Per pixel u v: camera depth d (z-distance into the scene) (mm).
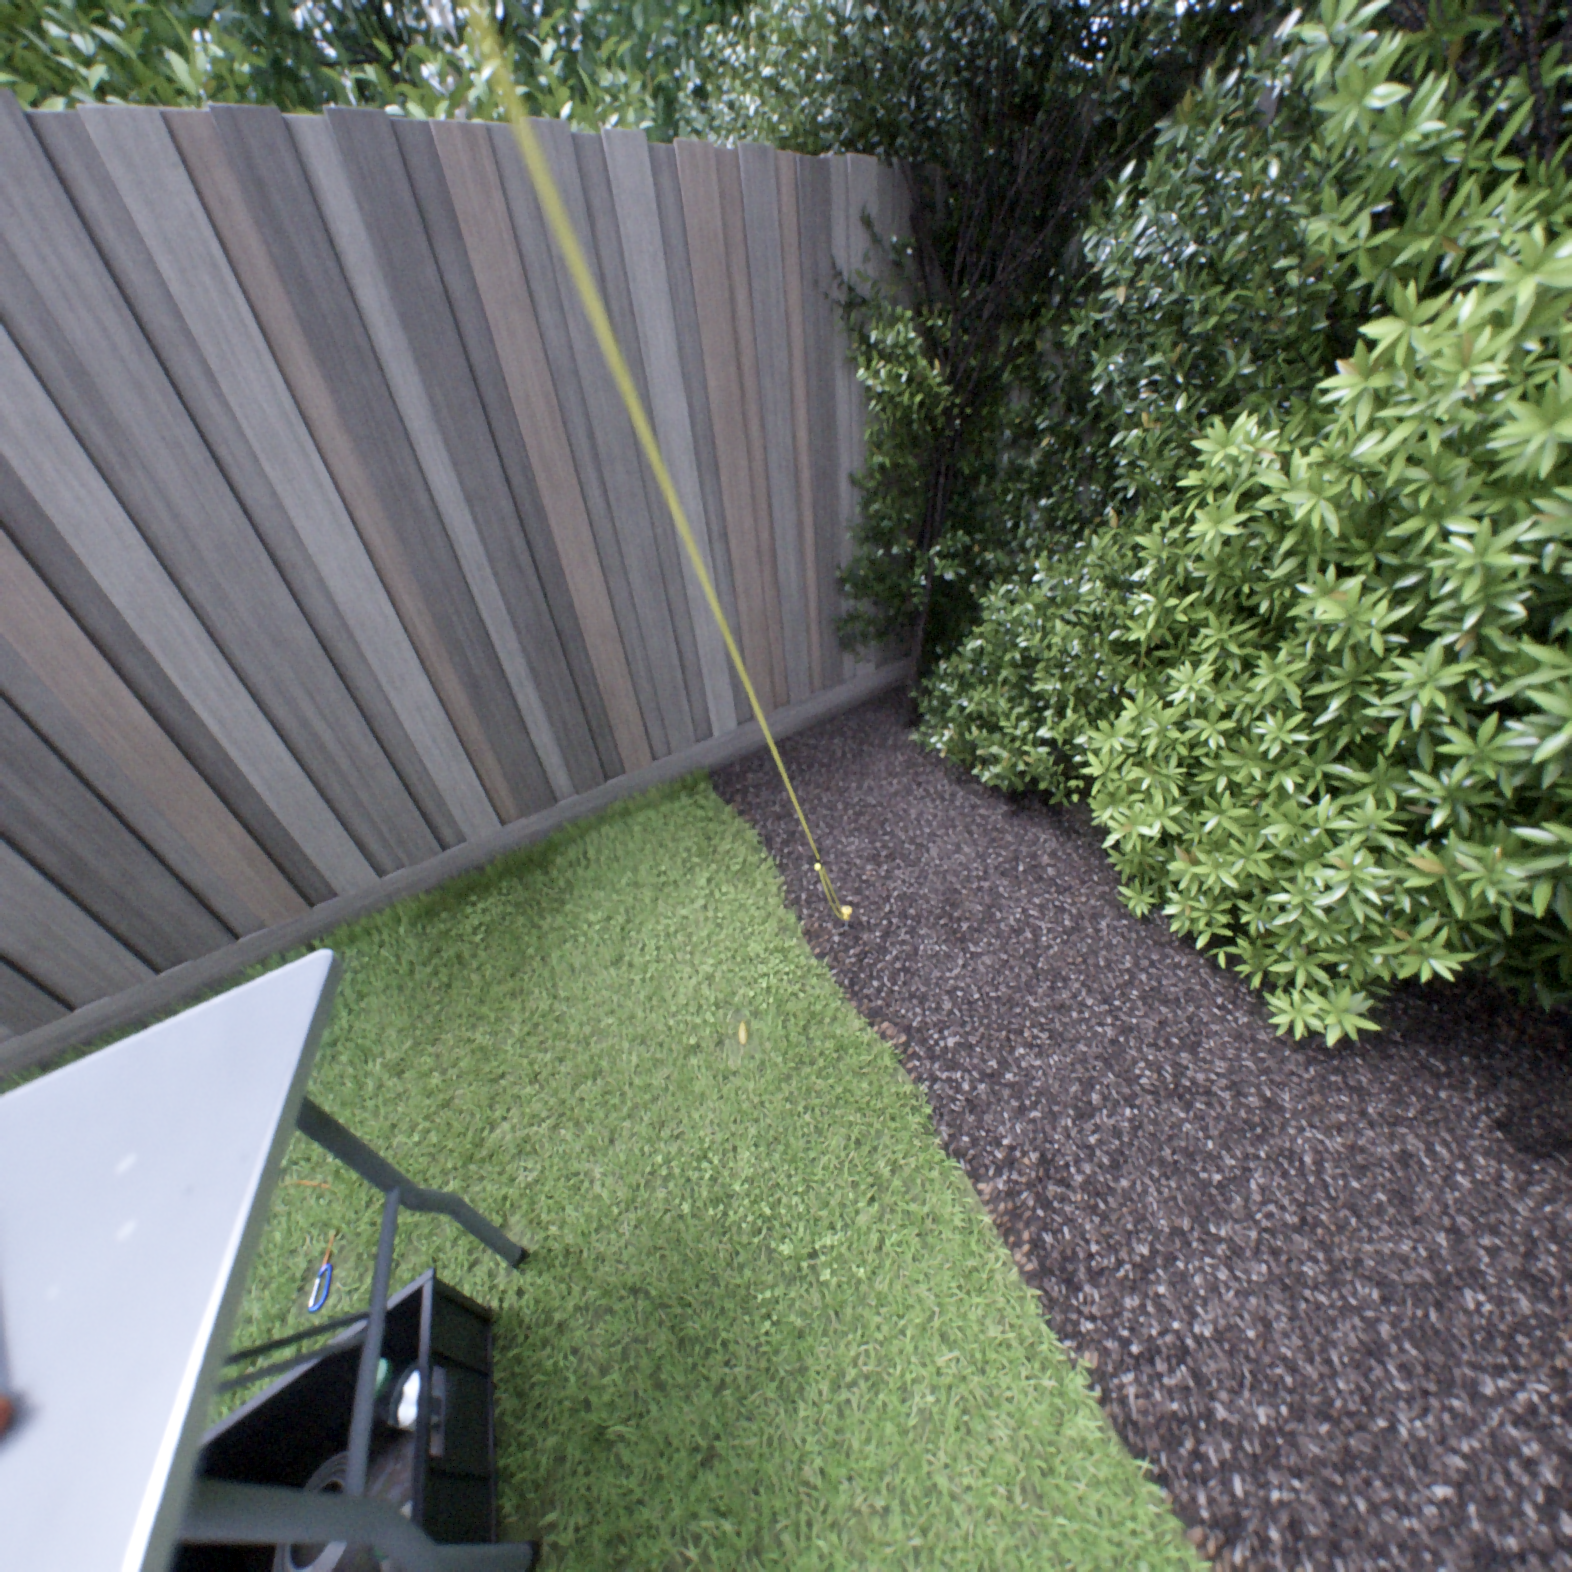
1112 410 1078
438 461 1266
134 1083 461
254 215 951
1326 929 917
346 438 1158
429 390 1195
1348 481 792
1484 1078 946
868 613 2252
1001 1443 684
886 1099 1043
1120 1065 1053
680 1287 847
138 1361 305
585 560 1538
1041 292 1553
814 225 1501
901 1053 1129
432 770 1541
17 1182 397
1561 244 555
